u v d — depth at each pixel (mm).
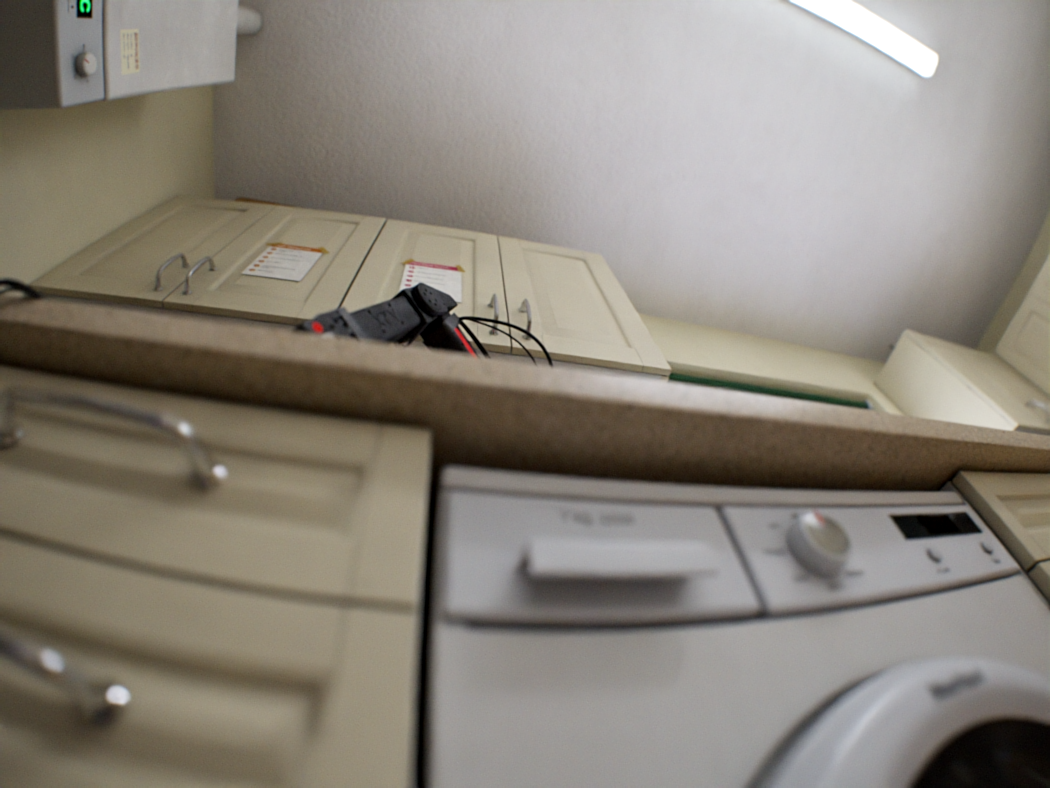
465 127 1648
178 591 202
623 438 378
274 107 1529
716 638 265
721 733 214
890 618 292
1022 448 470
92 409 227
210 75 1004
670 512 346
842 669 253
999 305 2273
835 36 1494
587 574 258
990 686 196
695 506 359
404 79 1534
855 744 173
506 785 181
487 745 195
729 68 1572
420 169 1719
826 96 1629
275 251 1155
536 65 1545
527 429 364
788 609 288
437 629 242
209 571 216
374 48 1463
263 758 156
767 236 1965
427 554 442
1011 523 389
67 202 889
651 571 266
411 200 1780
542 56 1529
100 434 273
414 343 975
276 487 274
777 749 210
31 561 182
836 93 1622
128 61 689
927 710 184
